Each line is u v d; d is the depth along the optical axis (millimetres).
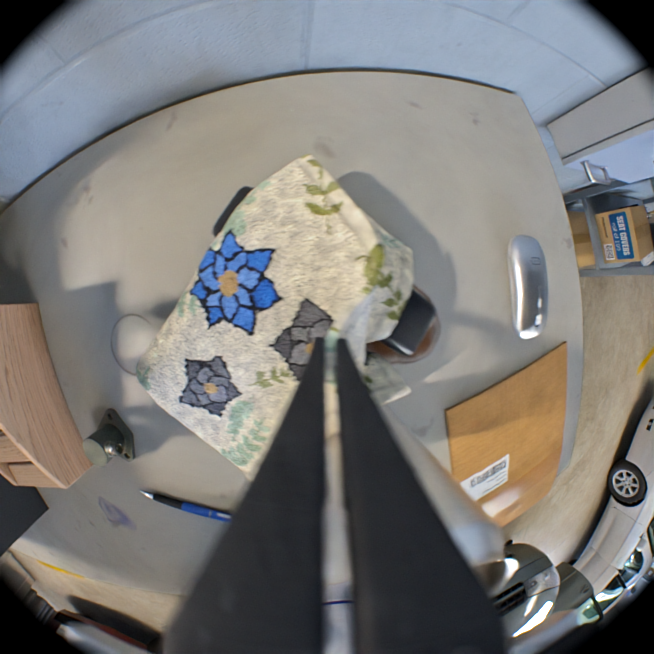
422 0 98
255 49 143
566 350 244
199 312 155
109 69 97
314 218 152
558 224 232
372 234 142
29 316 151
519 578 840
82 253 172
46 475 132
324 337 167
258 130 185
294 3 100
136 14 63
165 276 187
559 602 935
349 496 56
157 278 186
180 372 160
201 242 188
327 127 192
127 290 183
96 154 162
